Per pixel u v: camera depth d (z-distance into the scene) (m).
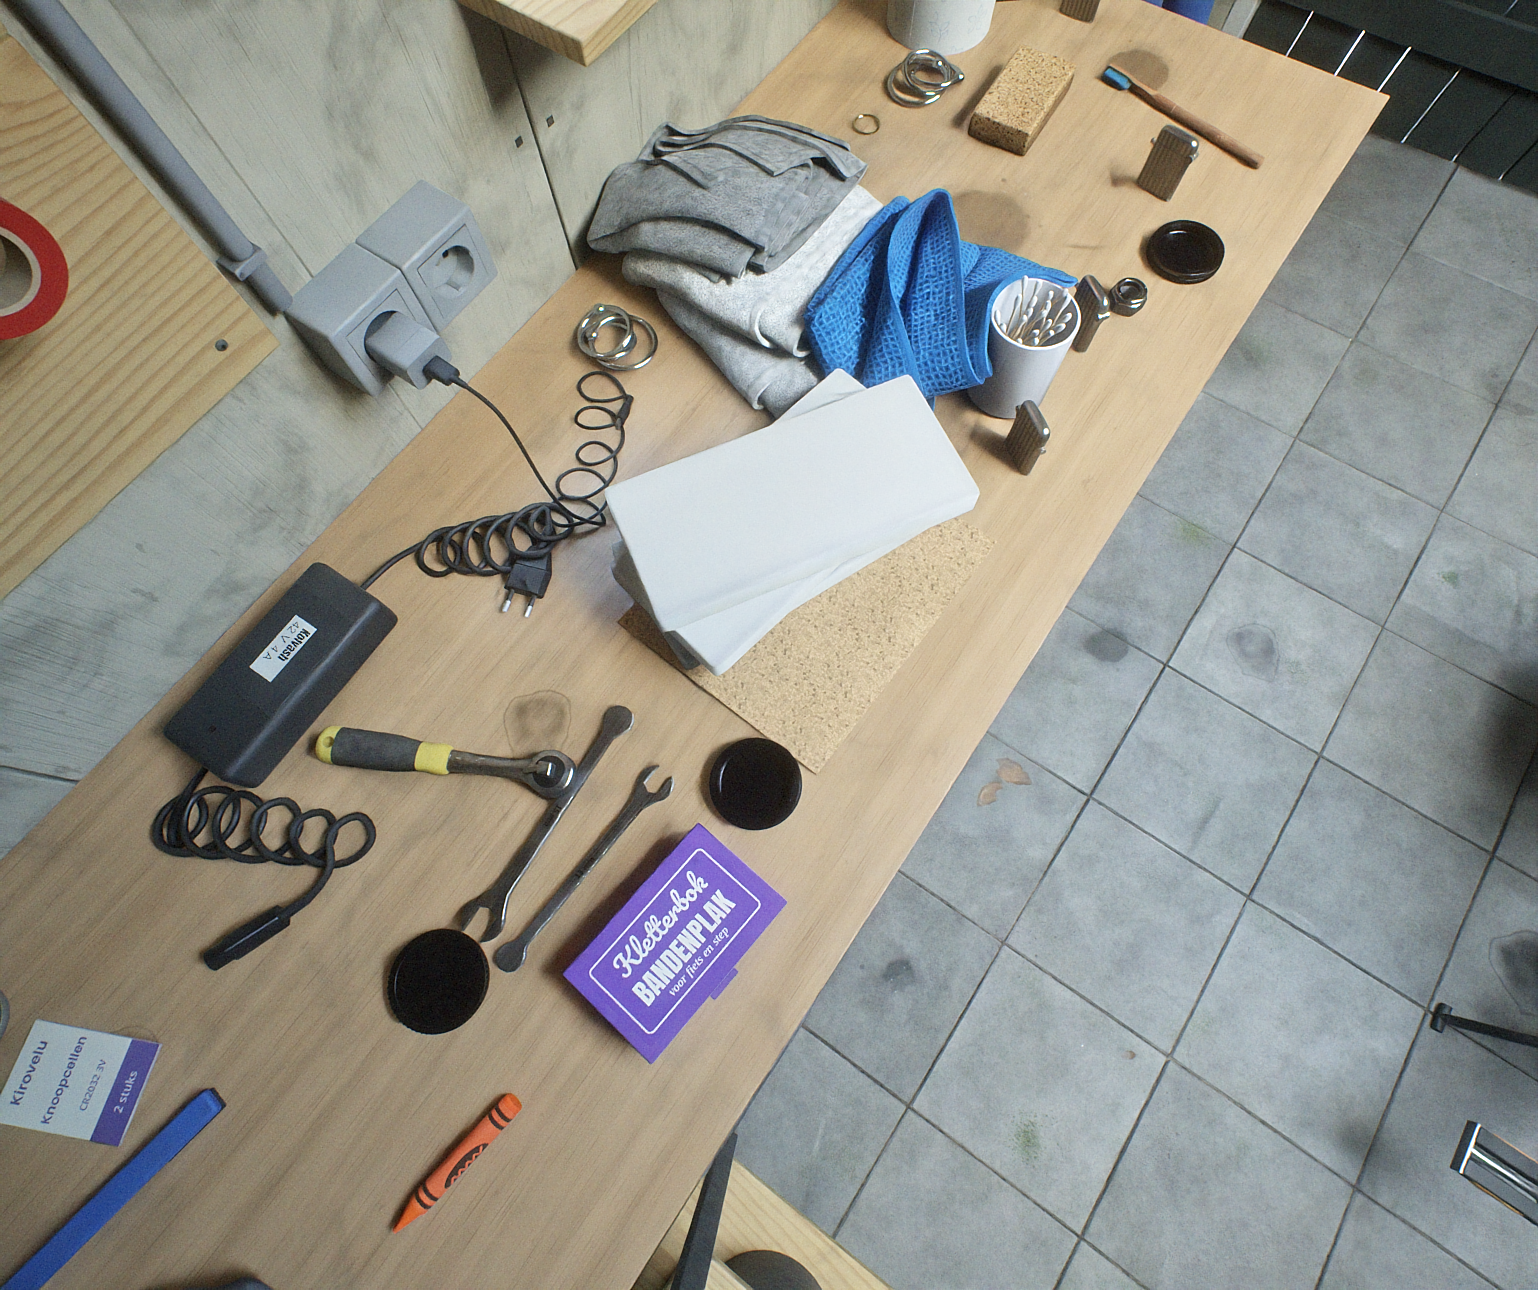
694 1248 0.822
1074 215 0.817
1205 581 1.623
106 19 0.413
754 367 0.728
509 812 0.633
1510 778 1.480
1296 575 1.622
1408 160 1.971
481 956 0.587
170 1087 0.575
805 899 0.606
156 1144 0.553
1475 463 1.694
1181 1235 1.262
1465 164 1.936
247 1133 0.564
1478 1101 1.313
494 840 0.626
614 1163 0.552
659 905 0.574
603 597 0.691
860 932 1.421
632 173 0.760
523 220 0.717
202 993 0.595
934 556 0.691
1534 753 1.498
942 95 0.865
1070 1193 1.284
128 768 0.653
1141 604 1.610
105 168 0.428
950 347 0.674
